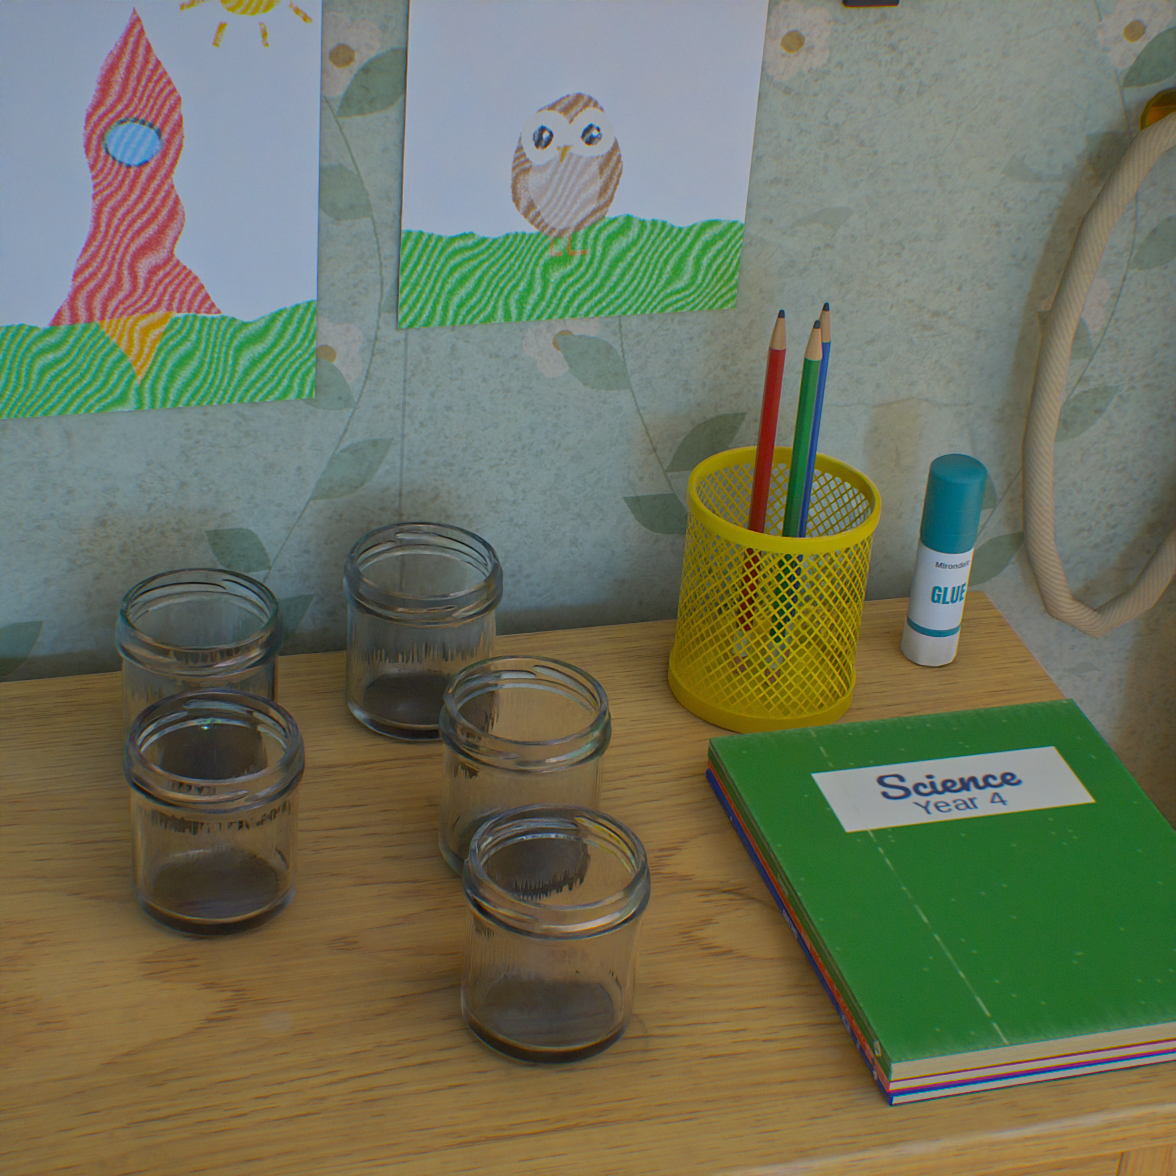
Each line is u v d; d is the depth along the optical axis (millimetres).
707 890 1029
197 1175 877
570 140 1080
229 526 1134
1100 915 1002
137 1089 910
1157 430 1248
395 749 1095
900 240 1152
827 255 1146
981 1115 930
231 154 1042
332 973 970
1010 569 1268
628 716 1129
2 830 1029
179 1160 883
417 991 965
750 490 1149
